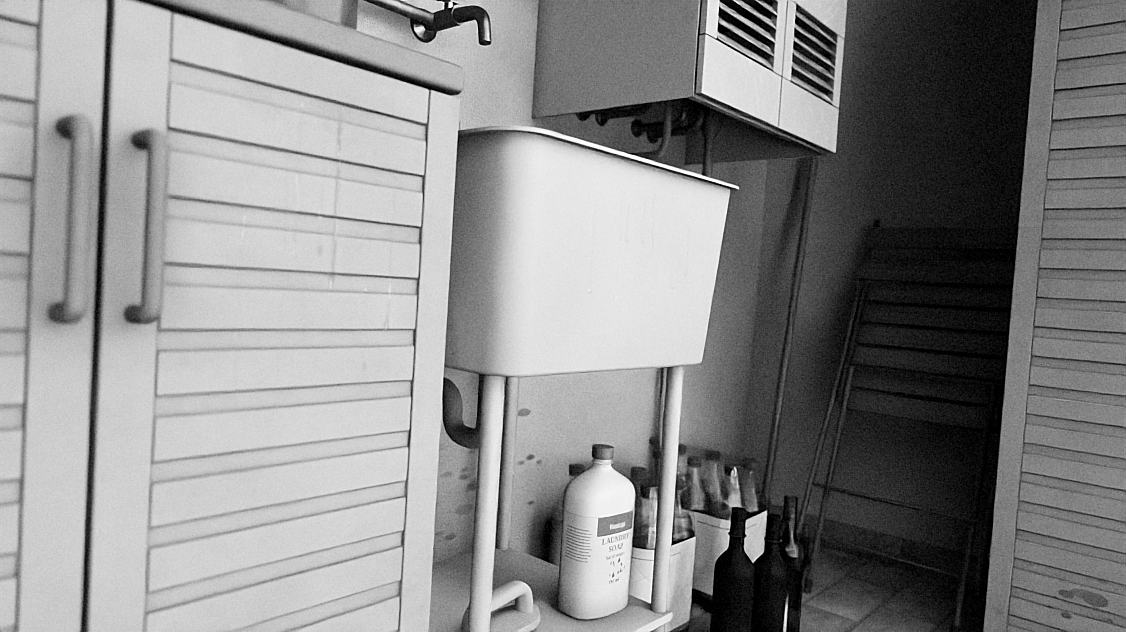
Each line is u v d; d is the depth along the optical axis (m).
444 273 0.788
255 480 0.649
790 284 2.170
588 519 1.101
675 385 1.140
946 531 1.887
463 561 1.312
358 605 0.744
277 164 0.648
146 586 0.590
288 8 0.641
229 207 0.620
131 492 0.575
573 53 1.404
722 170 2.036
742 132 1.787
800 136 1.505
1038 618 1.401
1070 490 1.375
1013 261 1.799
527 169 0.803
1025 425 1.421
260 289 0.641
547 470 1.588
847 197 2.065
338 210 0.690
